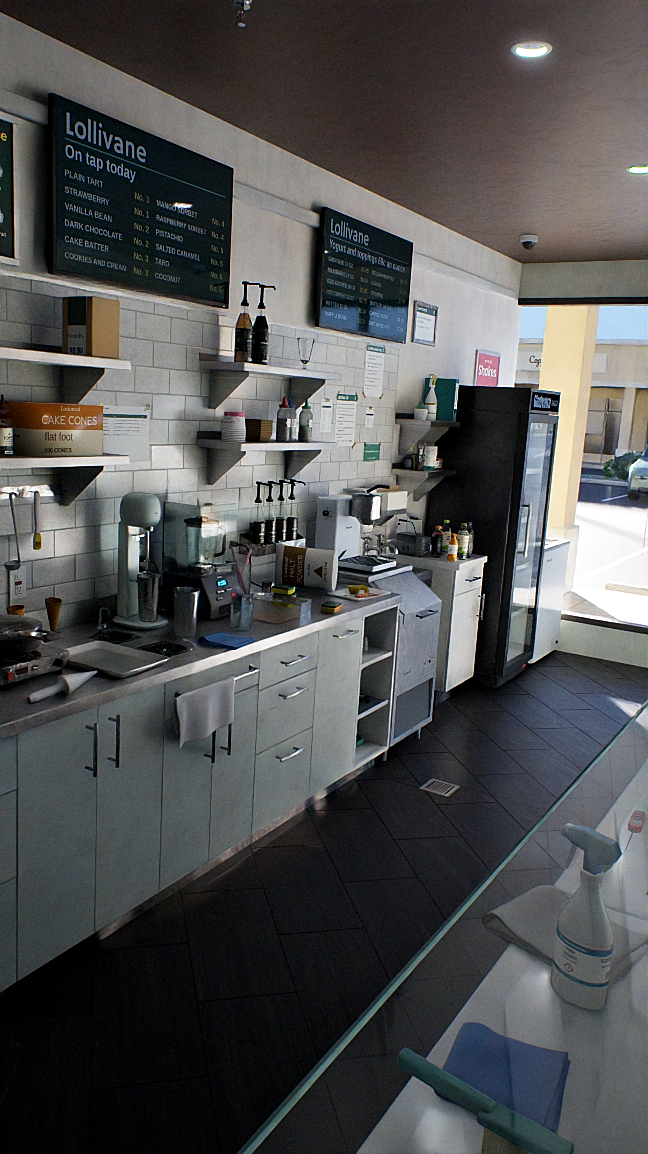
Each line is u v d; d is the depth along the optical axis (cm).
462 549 548.6
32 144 299.4
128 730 285.8
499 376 680.4
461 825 399.1
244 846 367.3
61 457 297.4
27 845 256.7
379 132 379.2
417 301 545.2
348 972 291.4
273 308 425.6
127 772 288.4
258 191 398.0
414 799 422.6
